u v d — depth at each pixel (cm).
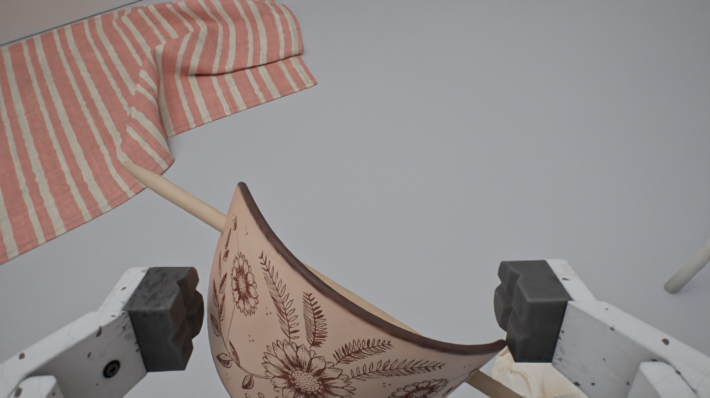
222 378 10.8
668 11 58.7
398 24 61.8
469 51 56.8
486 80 53.0
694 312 34.2
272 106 53.1
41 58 63.1
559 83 51.6
